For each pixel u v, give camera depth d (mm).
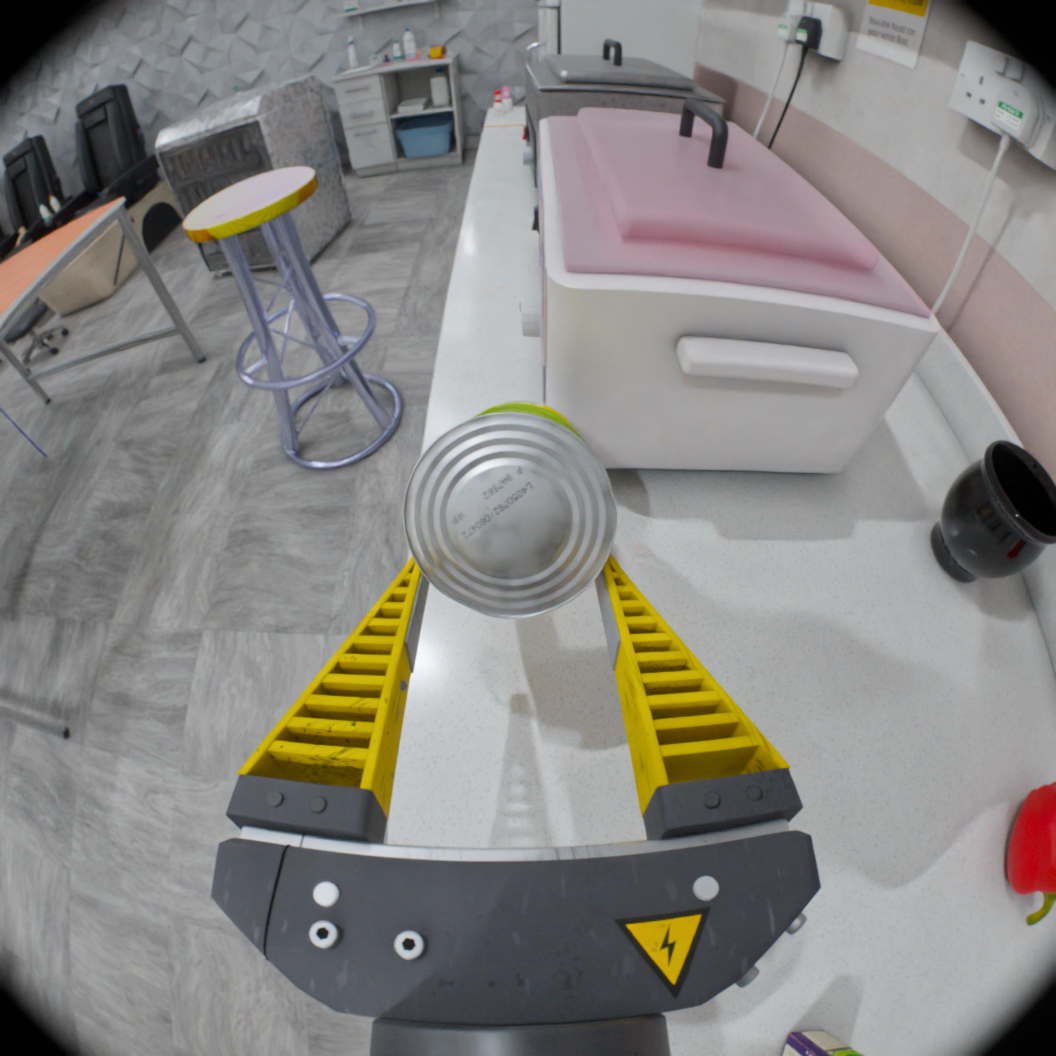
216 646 1202
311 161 1938
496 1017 63
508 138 845
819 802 239
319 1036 692
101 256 2259
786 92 576
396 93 2654
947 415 395
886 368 243
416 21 2249
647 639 155
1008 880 183
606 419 301
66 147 2312
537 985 69
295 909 78
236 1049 637
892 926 189
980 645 277
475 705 281
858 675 277
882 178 435
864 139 440
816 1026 163
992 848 199
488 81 2731
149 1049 577
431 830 244
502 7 2199
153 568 1334
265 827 100
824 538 331
